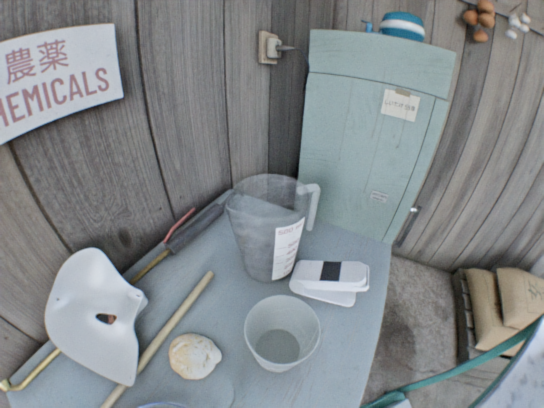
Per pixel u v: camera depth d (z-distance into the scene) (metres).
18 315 0.133
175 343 0.206
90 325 0.191
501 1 0.324
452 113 0.787
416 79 0.486
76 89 0.156
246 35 0.389
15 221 0.135
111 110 0.220
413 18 0.459
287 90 0.650
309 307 0.269
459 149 0.847
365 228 0.863
